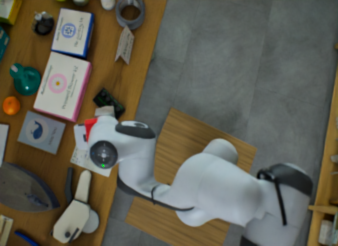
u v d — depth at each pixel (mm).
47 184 1235
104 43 1334
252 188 692
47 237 1205
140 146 894
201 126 1422
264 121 2159
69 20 1285
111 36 1341
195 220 993
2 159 1234
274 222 700
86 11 1351
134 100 1307
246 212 687
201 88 2165
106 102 1270
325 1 2329
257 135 2142
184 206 804
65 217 1181
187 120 1422
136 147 890
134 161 905
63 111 1231
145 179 926
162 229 1346
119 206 2016
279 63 2229
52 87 1242
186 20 2232
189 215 989
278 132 2154
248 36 2244
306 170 2128
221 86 2176
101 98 1271
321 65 2248
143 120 2108
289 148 2143
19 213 1211
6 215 1207
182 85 2160
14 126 1260
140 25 1356
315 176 2126
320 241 1939
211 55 2205
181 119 1421
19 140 1250
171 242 1340
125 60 1296
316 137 2166
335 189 2021
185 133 1413
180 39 2208
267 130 2151
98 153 855
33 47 1313
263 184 723
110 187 1249
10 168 1129
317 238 1967
